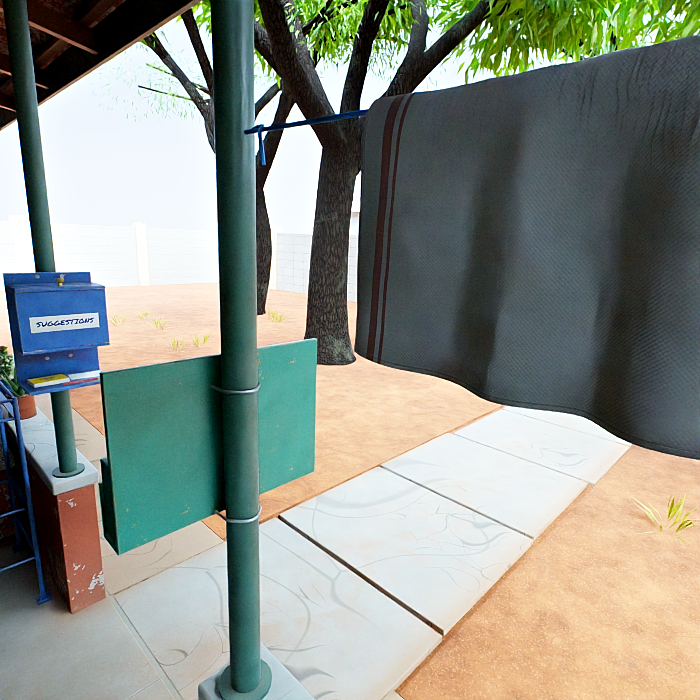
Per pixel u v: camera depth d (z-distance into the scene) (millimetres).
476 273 452
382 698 1560
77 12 2184
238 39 666
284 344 916
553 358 408
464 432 3796
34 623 1792
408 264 493
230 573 880
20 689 1533
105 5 1978
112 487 722
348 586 2050
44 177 1544
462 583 2096
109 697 1518
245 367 783
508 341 417
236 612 895
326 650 1726
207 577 2070
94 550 1856
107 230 12561
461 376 478
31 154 1500
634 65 340
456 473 3106
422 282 492
